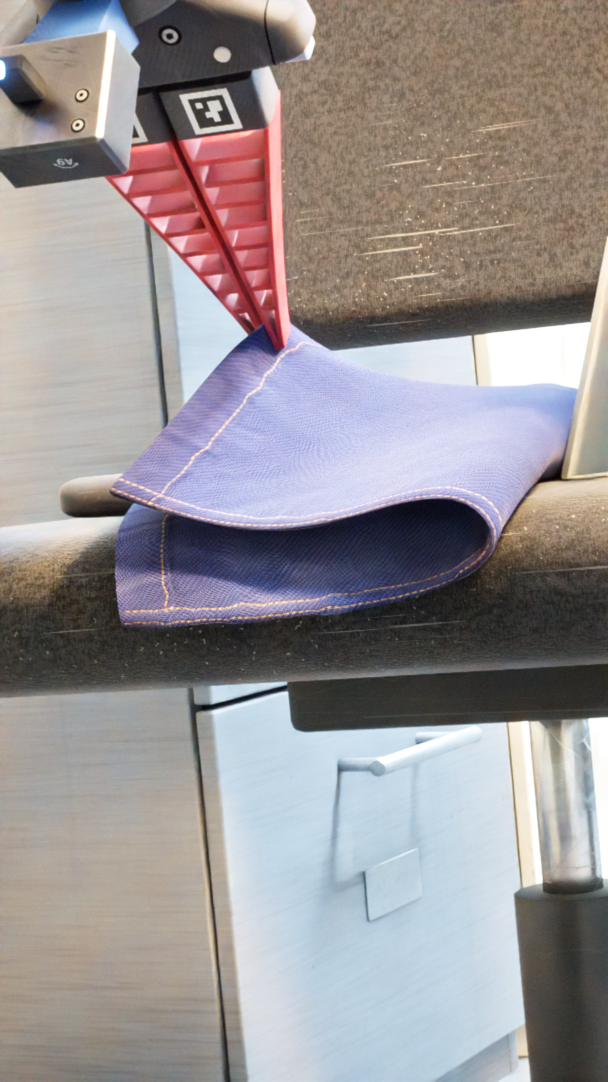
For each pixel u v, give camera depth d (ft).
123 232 5.042
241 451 2.981
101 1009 5.208
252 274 3.062
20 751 5.255
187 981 5.105
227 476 2.936
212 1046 5.088
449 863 6.025
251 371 3.091
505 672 3.247
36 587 2.986
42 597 2.980
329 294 4.412
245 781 5.138
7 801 5.280
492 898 6.245
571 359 6.993
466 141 4.326
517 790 6.521
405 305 4.364
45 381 5.156
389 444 2.941
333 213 4.415
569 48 4.263
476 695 3.264
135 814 5.133
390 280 4.370
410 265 4.357
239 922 5.077
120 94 2.574
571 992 3.496
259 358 3.107
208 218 2.976
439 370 6.165
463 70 4.333
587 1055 3.497
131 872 5.148
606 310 2.942
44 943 5.263
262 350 3.112
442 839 5.997
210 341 5.127
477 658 2.820
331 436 3.004
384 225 4.378
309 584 2.785
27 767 5.250
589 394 2.954
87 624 2.957
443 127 4.343
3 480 5.223
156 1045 5.151
